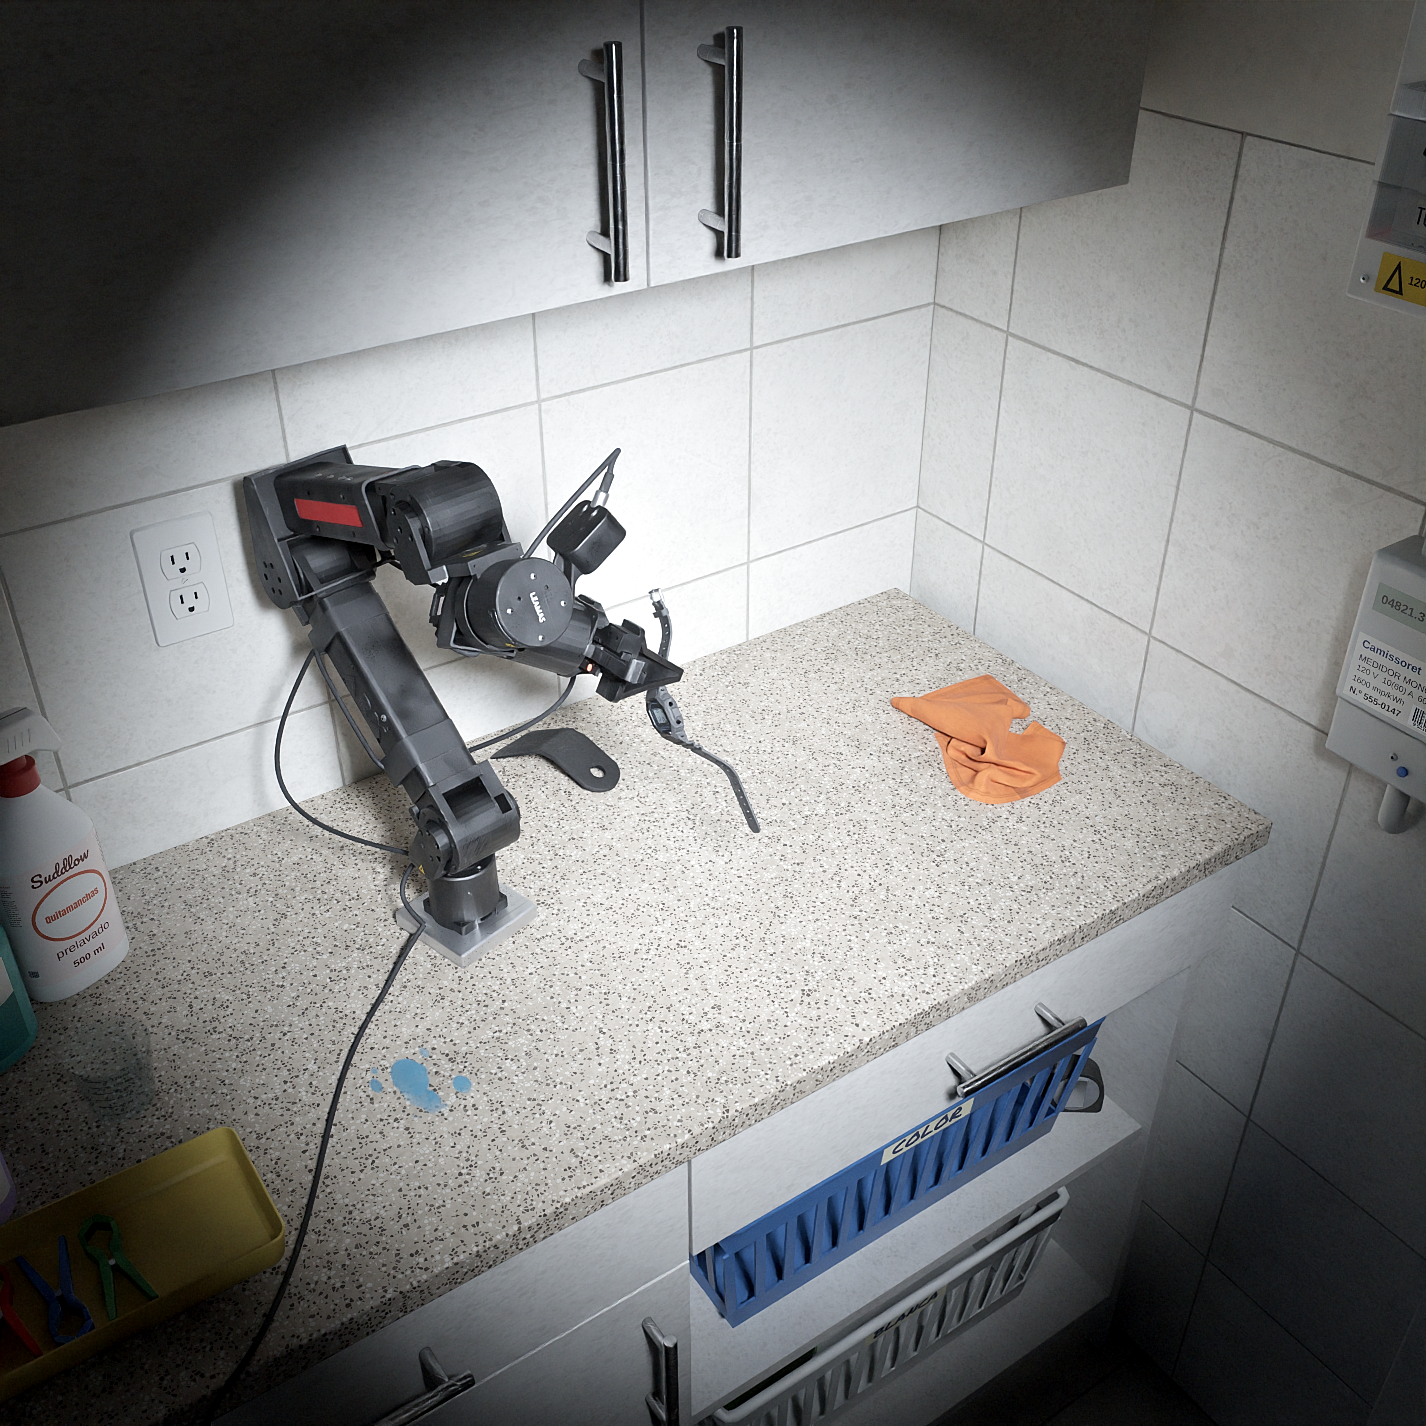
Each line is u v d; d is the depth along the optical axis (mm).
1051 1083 1649
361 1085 1176
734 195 1031
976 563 1741
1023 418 1600
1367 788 1379
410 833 1439
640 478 1538
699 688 1650
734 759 1539
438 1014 1240
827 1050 1205
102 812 1365
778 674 1674
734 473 1608
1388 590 1226
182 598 1307
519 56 943
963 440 1691
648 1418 1337
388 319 975
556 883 1377
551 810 1468
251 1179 1081
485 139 956
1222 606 1454
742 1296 1549
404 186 940
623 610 1609
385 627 1262
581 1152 1121
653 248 1065
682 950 1303
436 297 987
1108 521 1544
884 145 1139
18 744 1149
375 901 1357
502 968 1285
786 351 1570
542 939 1315
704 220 1067
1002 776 1482
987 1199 1653
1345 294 1239
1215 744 1519
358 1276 1033
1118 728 1584
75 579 1249
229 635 1355
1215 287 1343
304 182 903
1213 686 1496
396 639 1263
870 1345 1842
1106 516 1544
